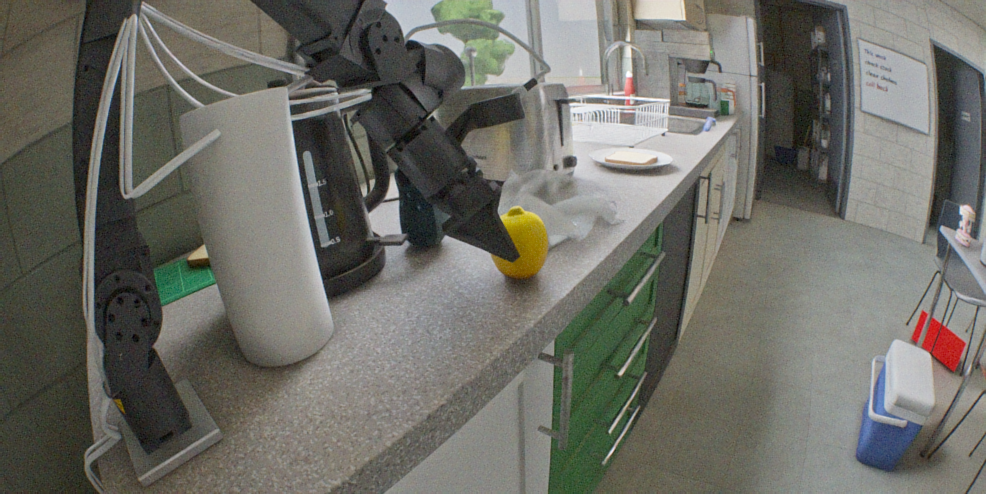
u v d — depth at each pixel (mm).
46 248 355
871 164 2493
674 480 1069
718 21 2456
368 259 490
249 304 299
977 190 1428
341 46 289
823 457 929
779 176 4327
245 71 635
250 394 291
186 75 538
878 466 740
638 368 959
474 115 378
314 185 410
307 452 240
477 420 406
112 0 122
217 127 244
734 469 1039
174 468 201
